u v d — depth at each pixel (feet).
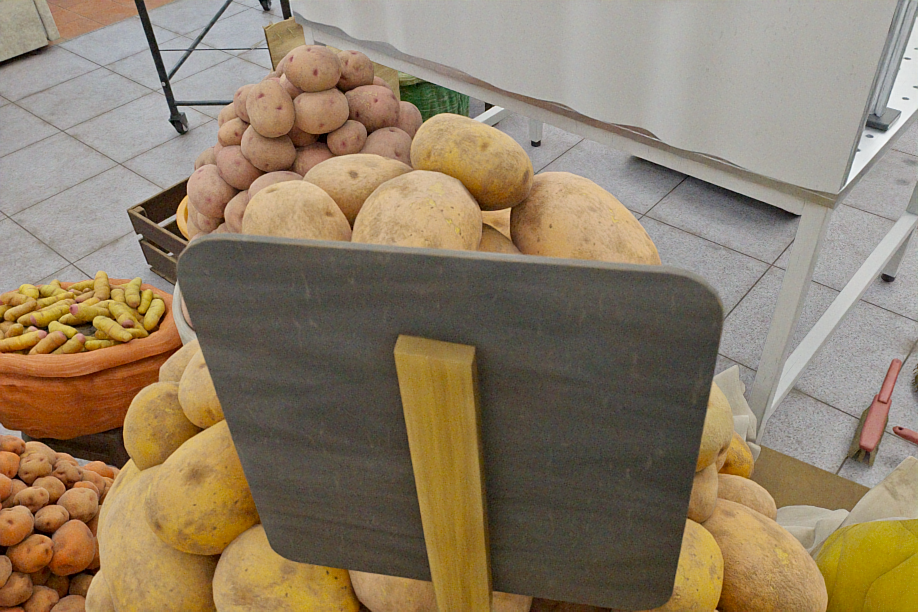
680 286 0.820
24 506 2.830
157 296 5.160
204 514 1.511
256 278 0.923
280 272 0.910
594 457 1.027
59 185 8.682
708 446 1.767
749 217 7.623
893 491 3.656
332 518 1.241
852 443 5.519
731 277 6.962
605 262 0.828
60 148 9.315
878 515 3.564
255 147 3.786
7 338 4.525
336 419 1.072
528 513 1.137
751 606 1.772
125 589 1.584
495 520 1.164
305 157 3.912
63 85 10.632
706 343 0.865
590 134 4.557
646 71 4.033
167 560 1.584
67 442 5.179
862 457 5.391
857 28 3.222
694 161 4.176
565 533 1.153
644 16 3.867
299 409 1.073
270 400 1.071
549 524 1.146
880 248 6.033
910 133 8.654
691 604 1.563
